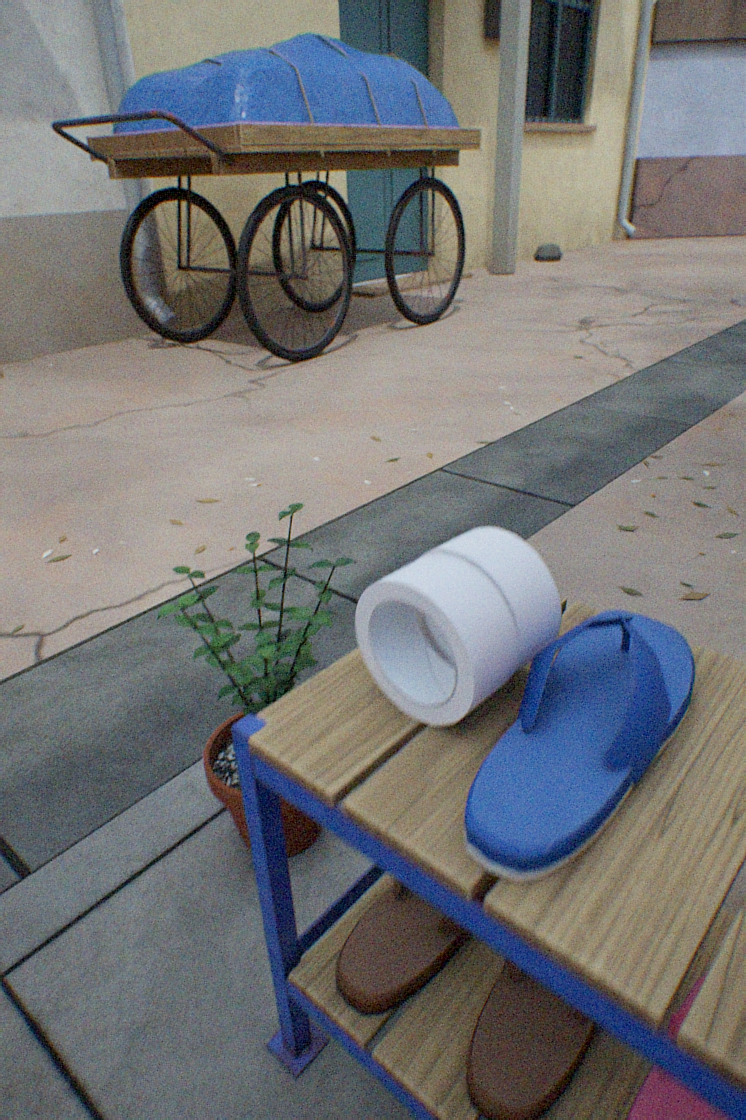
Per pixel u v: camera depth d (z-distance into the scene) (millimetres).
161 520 1775
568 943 360
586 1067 548
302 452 2169
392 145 3137
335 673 559
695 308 4002
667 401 2506
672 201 7290
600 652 540
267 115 2673
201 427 2413
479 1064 532
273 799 540
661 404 2478
